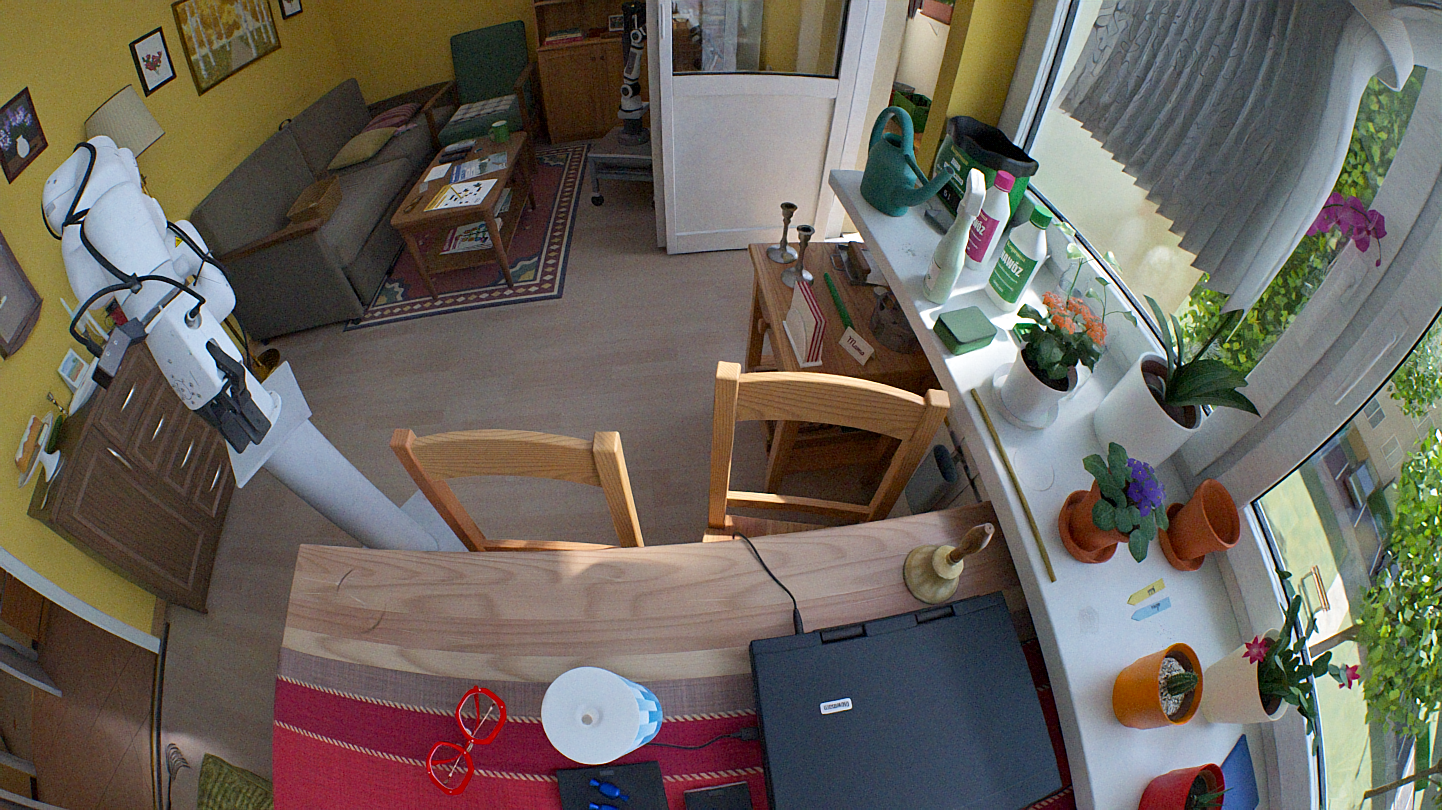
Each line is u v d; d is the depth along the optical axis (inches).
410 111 94.85
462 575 21.10
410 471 22.56
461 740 16.10
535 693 17.97
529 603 20.62
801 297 35.29
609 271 81.32
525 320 73.59
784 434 43.62
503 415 62.34
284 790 11.70
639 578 21.80
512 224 79.13
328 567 20.17
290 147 66.86
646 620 20.58
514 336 71.40
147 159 31.10
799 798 13.98
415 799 13.79
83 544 17.34
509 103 95.41
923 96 133.33
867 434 51.47
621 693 11.87
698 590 21.58
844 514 33.08
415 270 82.03
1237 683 10.79
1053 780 12.85
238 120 52.96
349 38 79.91
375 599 19.61
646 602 21.10
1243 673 10.68
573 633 19.95
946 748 14.90
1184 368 18.77
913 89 135.25
